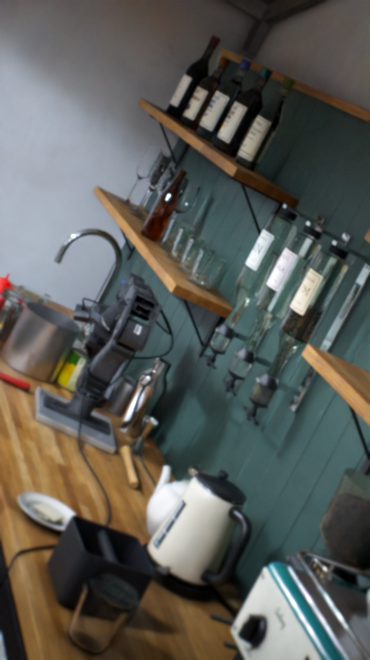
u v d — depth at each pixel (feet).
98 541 7.427
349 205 9.630
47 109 13.843
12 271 14.181
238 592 8.600
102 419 10.583
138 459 10.263
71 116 13.948
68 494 8.717
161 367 10.690
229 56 13.584
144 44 14.001
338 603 5.393
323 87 12.160
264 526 8.674
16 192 13.966
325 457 8.355
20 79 13.658
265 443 9.177
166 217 13.260
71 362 11.110
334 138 10.395
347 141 10.150
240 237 11.255
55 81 13.794
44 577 7.280
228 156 11.258
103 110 14.043
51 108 13.856
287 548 8.285
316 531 8.063
